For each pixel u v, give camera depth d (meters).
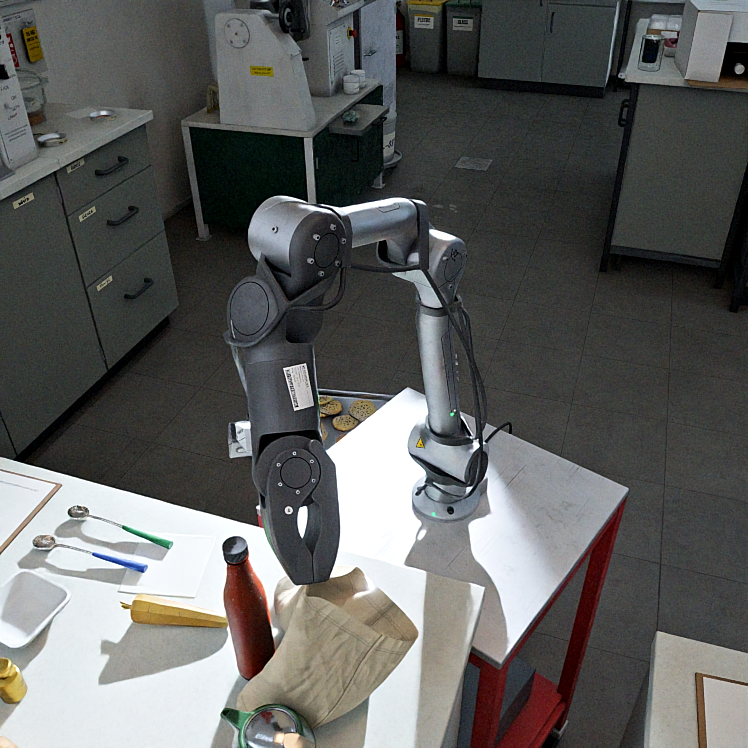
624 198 3.245
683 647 0.831
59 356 2.407
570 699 1.519
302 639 0.689
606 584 1.998
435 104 5.690
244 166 3.464
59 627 0.865
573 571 1.074
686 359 2.857
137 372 2.841
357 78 3.723
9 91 2.045
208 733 0.758
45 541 0.971
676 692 0.786
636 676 1.772
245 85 3.232
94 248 2.478
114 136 2.418
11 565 0.941
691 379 2.751
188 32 3.877
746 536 2.124
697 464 2.376
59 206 2.280
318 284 0.667
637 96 2.993
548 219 3.928
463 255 0.849
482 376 2.786
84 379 2.551
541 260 3.545
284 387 0.656
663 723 0.758
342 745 0.747
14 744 0.697
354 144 3.749
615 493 1.165
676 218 3.217
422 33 6.300
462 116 5.429
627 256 3.570
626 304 3.201
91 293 2.506
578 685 1.757
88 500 1.035
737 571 2.022
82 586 0.913
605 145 4.881
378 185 4.304
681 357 2.869
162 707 0.782
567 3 5.427
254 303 0.658
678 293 3.274
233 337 0.679
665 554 2.078
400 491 1.177
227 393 2.724
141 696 0.792
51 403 2.411
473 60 6.291
